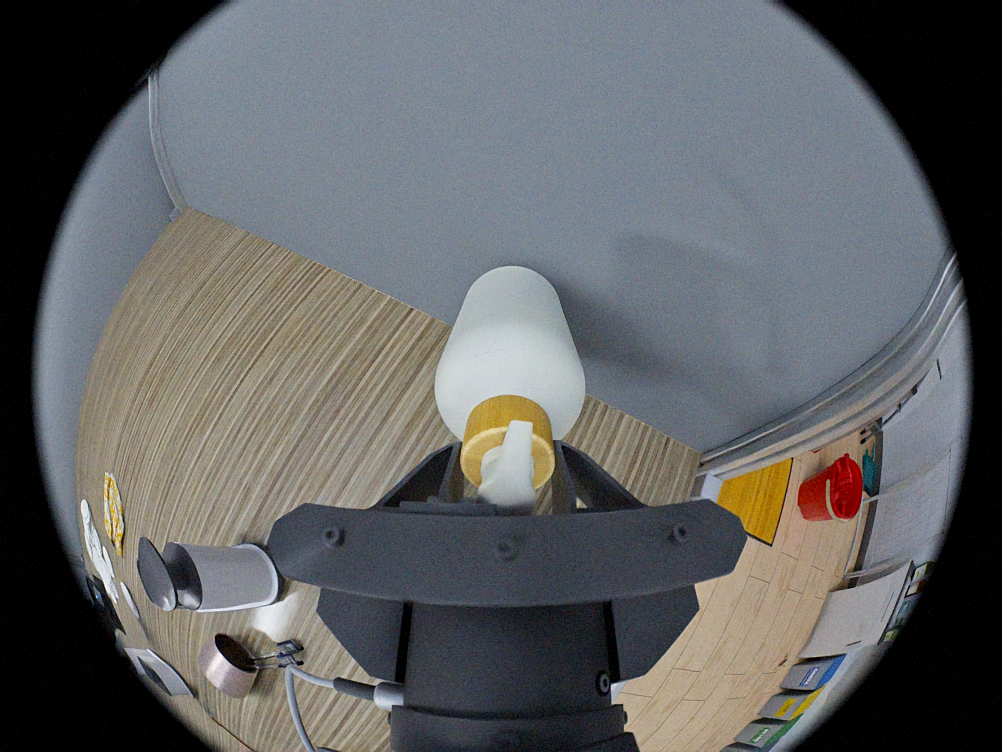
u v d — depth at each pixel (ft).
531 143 0.593
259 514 1.072
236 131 0.838
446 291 1.232
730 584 3.326
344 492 1.149
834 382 0.606
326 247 1.372
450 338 0.590
